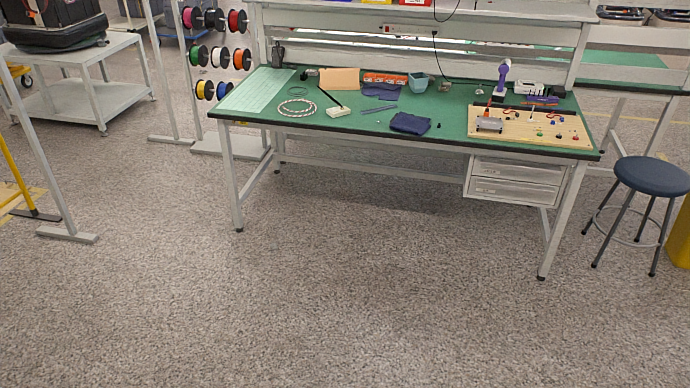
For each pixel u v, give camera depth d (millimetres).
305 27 2639
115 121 3918
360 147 3245
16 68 4358
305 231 2751
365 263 2532
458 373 1985
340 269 2493
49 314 2237
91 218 2845
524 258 2569
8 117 3817
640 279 2441
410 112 2283
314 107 2326
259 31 2720
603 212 2913
